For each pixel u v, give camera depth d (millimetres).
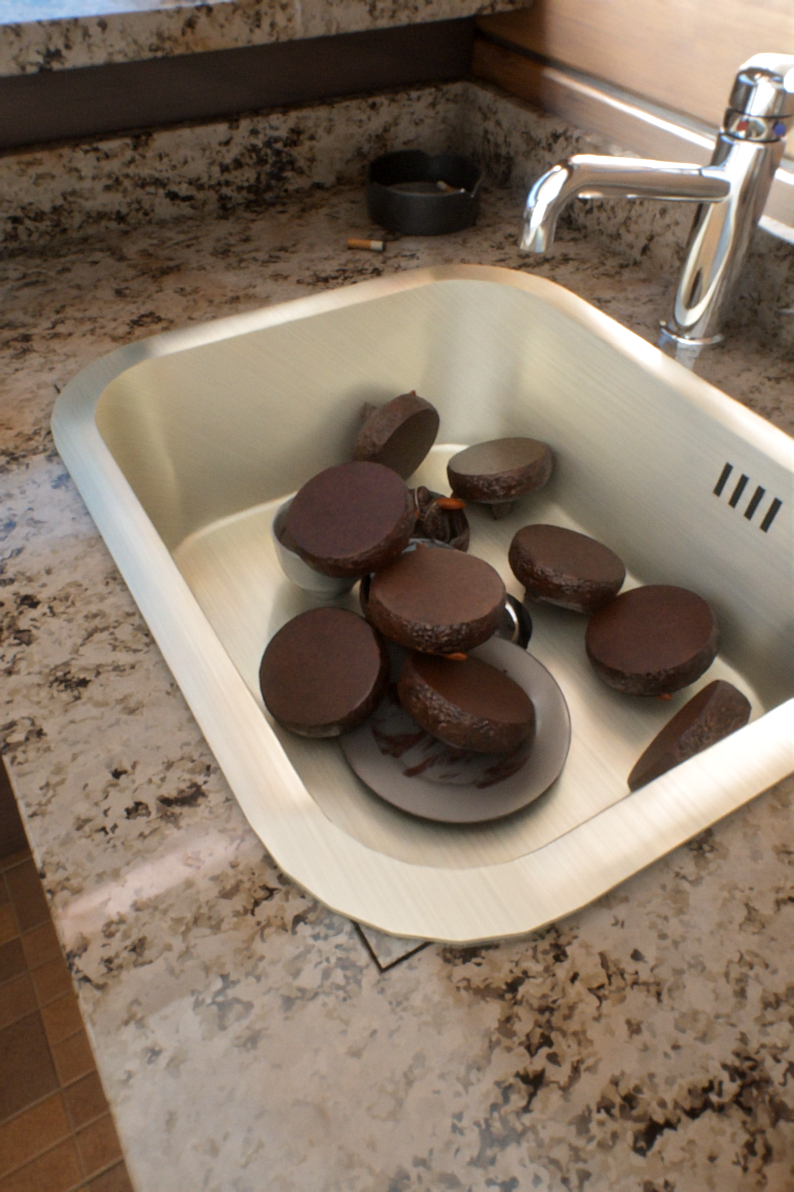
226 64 719
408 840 510
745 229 555
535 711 563
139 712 385
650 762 493
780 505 526
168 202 746
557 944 316
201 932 316
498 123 802
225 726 375
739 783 361
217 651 405
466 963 310
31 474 502
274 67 741
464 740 496
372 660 535
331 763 546
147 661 405
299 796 352
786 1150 273
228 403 642
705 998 304
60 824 346
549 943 316
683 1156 271
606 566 618
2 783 1161
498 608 523
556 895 325
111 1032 292
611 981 307
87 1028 295
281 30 642
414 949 315
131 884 329
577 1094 282
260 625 628
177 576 440
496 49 800
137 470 609
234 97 739
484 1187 264
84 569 448
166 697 391
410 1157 269
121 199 724
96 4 594
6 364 584
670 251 678
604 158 479
